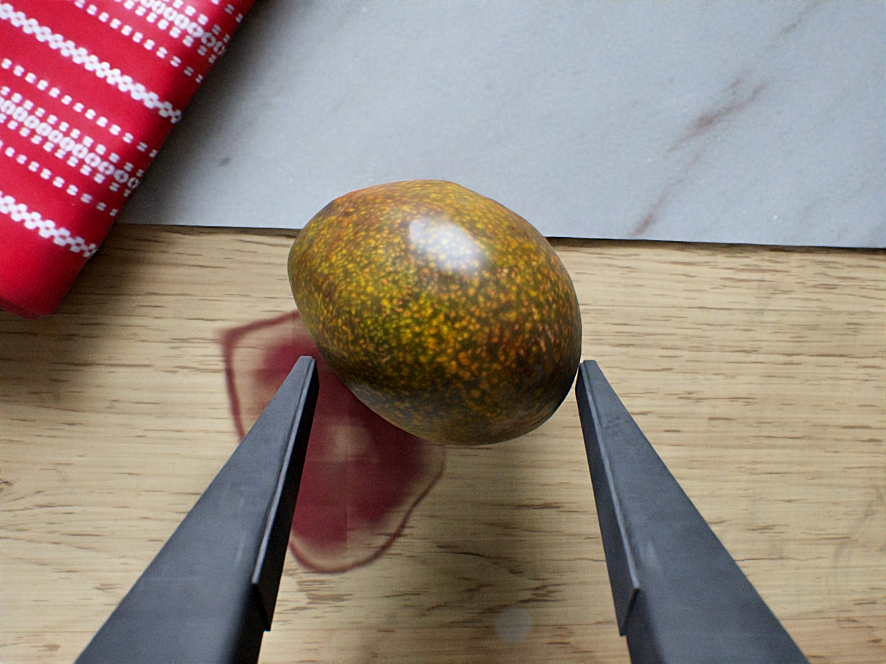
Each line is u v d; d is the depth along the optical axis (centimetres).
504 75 23.7
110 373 23.9
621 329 25.3
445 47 23.4
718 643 13.2
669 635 13.4
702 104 24.4
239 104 23.1
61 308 23.5
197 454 24.5
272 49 23.0
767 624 13.6
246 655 13.9
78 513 24.3
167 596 14.0
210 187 23.3
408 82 23.5
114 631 13.3
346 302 18.0
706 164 24.7
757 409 26.1
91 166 21.2
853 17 24.5
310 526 25.1
